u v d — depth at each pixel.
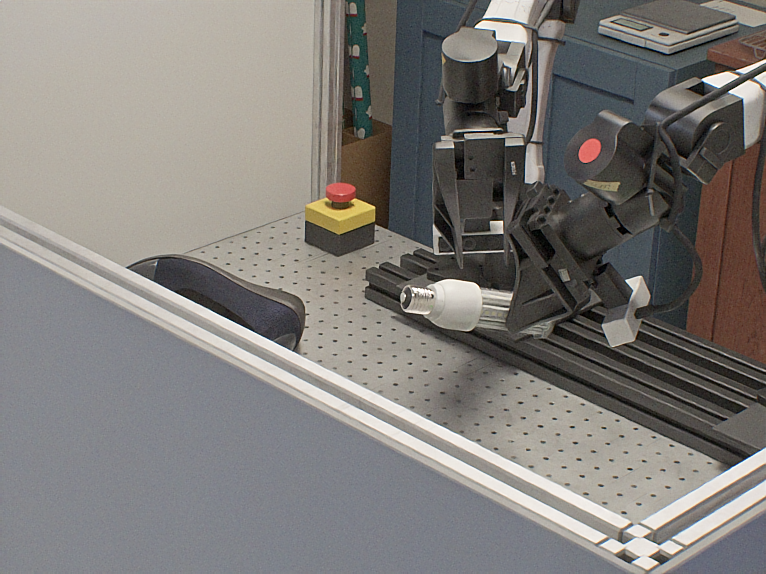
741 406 2.118
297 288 2.444
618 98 3.385
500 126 2.026
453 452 0.965
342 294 2.432
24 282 1.162
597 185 1.692
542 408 2.177
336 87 2.596
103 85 2.335
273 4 2.498
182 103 2.439
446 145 1.888
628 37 3.396
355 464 0.984
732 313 3.354
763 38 3.264
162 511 1.126
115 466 1.148
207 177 2.514
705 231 3.335
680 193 1.707
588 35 3.444
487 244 1.990
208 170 2.512
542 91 2.249
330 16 2.539
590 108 3.438
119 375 1.117
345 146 4.239
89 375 1.140
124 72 2.353
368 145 4.292
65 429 1.177
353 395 1.009
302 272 2.488
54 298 1.143
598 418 2.160
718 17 3.448
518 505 0.915
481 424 2.138
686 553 0.880
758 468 0.953
